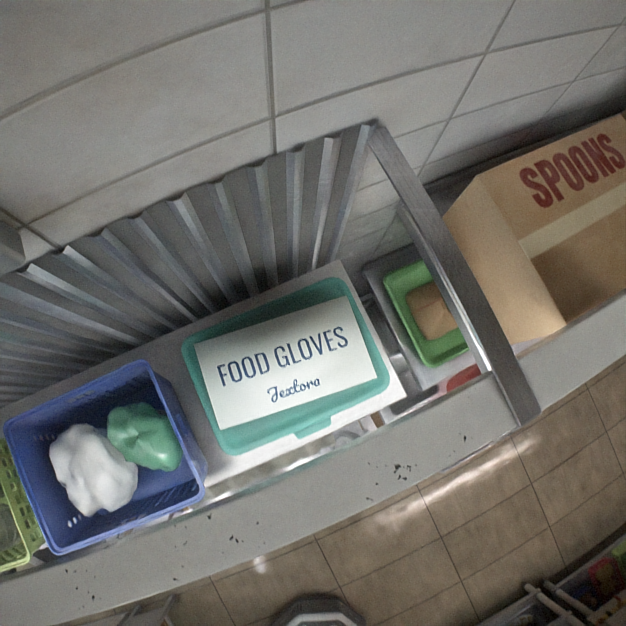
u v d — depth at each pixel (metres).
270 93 0.272
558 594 1.772
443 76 0.333
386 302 0.927
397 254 0.925
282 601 1.954
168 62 0.209
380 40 0.261
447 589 1.968
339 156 0.397
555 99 0.472
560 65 0.387
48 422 0.591
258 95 0.269
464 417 0.326
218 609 1.937
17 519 0.495
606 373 2.241
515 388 0.326
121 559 0.296
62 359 0.600
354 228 0.641
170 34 0.192
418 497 2.088
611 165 0.457
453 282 0.346
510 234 0.438
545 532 2.033
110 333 0.577
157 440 0.510
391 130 0.393
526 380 0.328
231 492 0.986
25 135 0.206
